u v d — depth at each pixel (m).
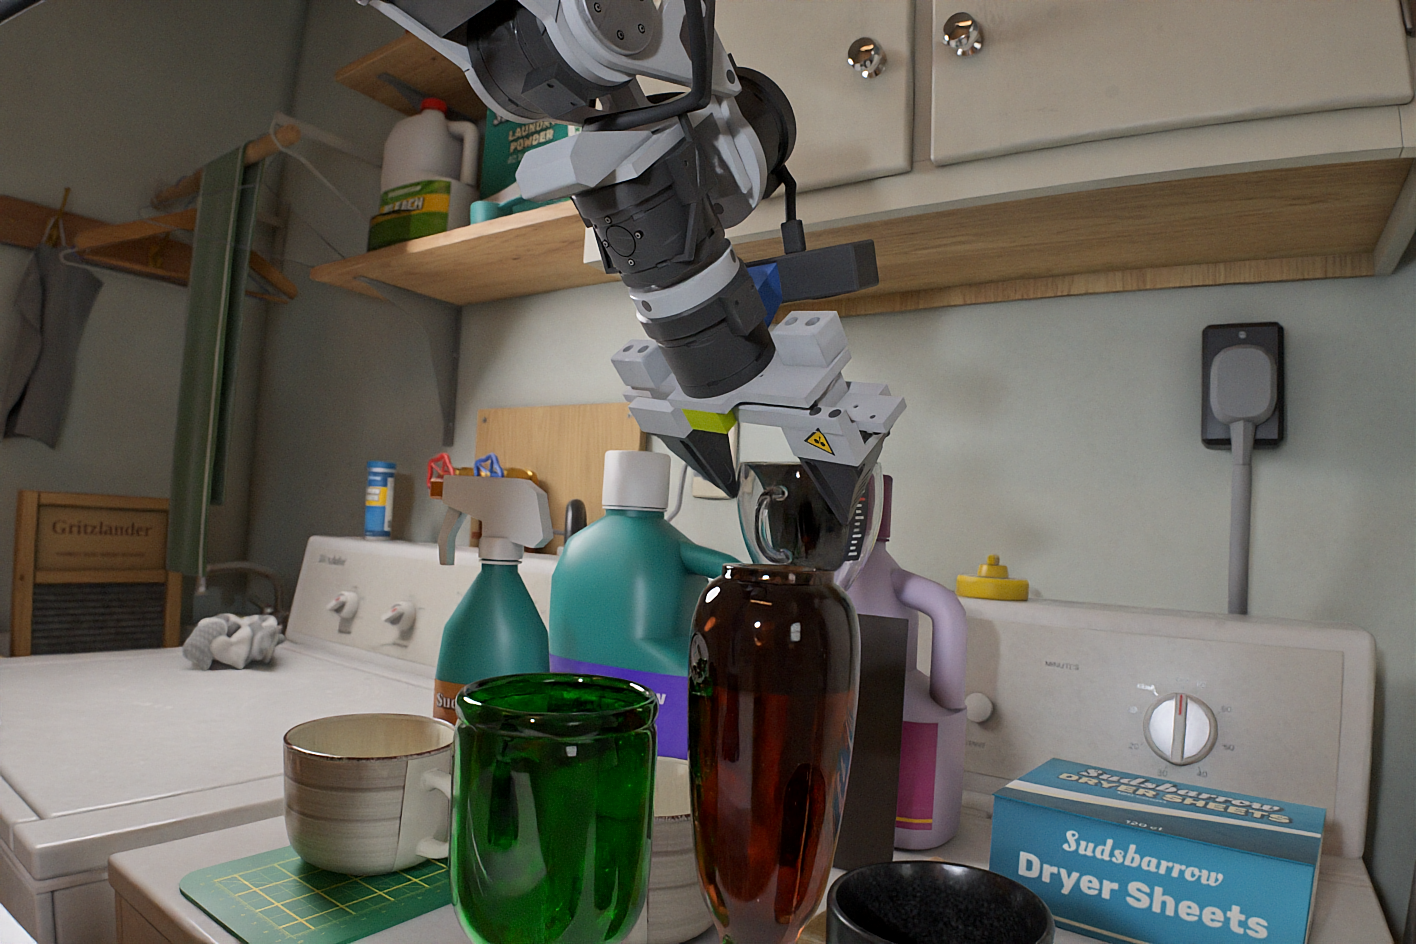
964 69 0.631
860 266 0.438
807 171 0.705
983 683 0.736
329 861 0.450
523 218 1.020
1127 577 0.834
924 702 0.586
